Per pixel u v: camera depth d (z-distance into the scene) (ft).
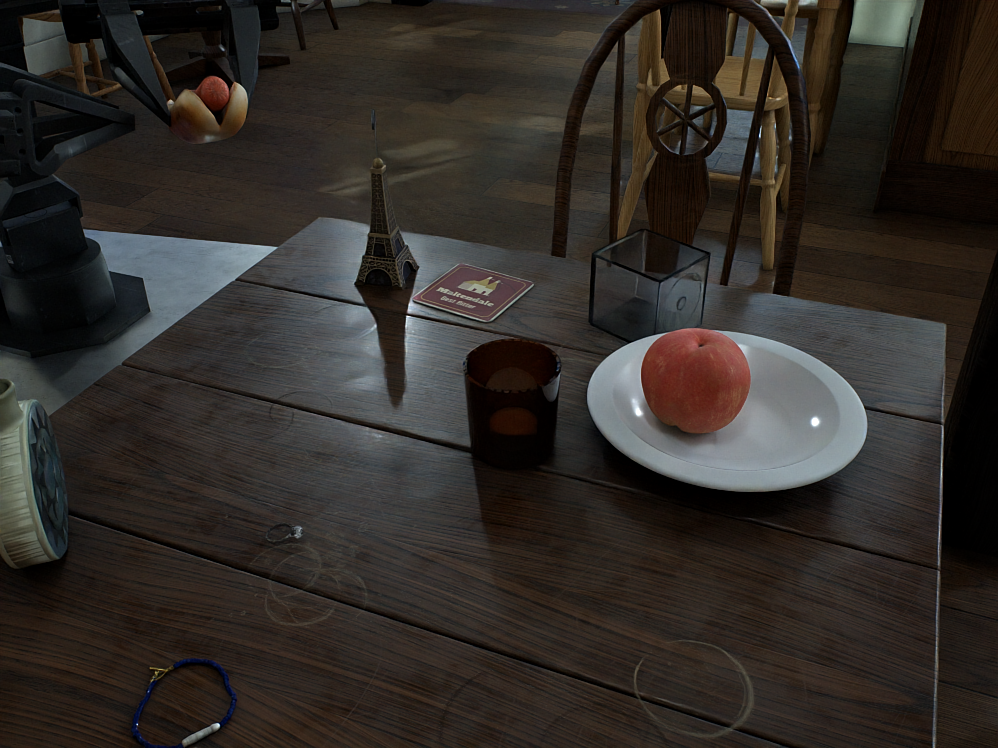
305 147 11.234
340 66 14.123
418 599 2.010
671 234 4.704
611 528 2.188
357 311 3.049
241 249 4.511
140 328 3.899
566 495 2.286
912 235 9.043
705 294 3.121
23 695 1.815
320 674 1.849
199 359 2.816
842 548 2.125
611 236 4.802
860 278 8.322
